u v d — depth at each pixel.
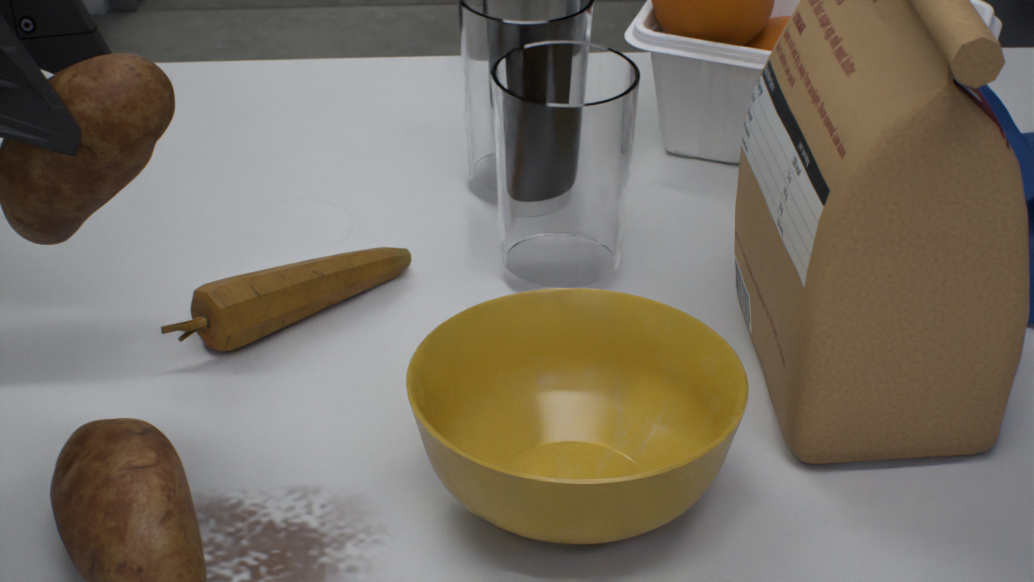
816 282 0.849
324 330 0.991
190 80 1.212
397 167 1.126
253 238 1.062
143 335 0.985
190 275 1.031
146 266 1.037
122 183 0.874
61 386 0.948
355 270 1.004
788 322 0.885
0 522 0.864
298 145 1.146
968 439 0.897
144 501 0.794
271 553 0.848
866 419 0.883
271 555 0.847
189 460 0.903
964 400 0.883
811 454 0.894
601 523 0.814
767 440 0.921
